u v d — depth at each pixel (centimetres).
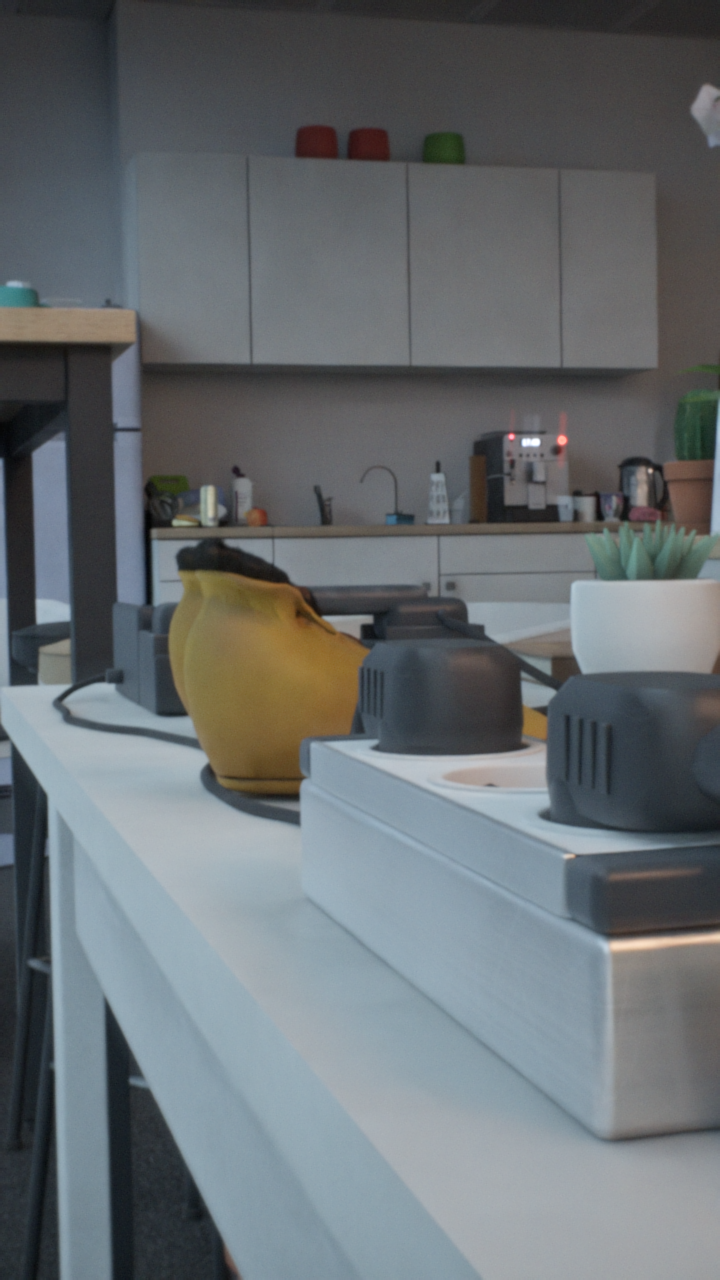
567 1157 26.4
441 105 666.3
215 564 62.8
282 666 61.9
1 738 450.2
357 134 634.2
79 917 106.9
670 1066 27.1
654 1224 23.8
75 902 109.1
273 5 641.6
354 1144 28.3
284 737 62.1
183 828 58.3
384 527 602.3
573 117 681.1
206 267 613.0
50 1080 190.0
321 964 38.9
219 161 612.8
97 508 154.5
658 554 100.5
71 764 76.5
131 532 590.6
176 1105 70.4
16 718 105.7
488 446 655.0
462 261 638.6
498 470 645.0
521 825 31.1
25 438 213.0
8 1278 197.6
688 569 100.2
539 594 619.9
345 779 41.3
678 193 694.4
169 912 47.3
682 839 29.3
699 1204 24.5
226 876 49.6
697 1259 22.6
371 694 43.1
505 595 616.5
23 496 242.9
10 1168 232.9
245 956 39.8
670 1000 27.0
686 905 27.0
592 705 29.9
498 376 676.9
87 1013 116.4
